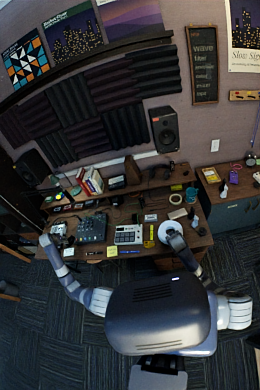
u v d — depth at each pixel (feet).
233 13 1.215
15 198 3.561
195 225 3.008
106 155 3.795
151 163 4.027
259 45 1.545
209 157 3.846
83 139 3.299
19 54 1.678
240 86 2.312
